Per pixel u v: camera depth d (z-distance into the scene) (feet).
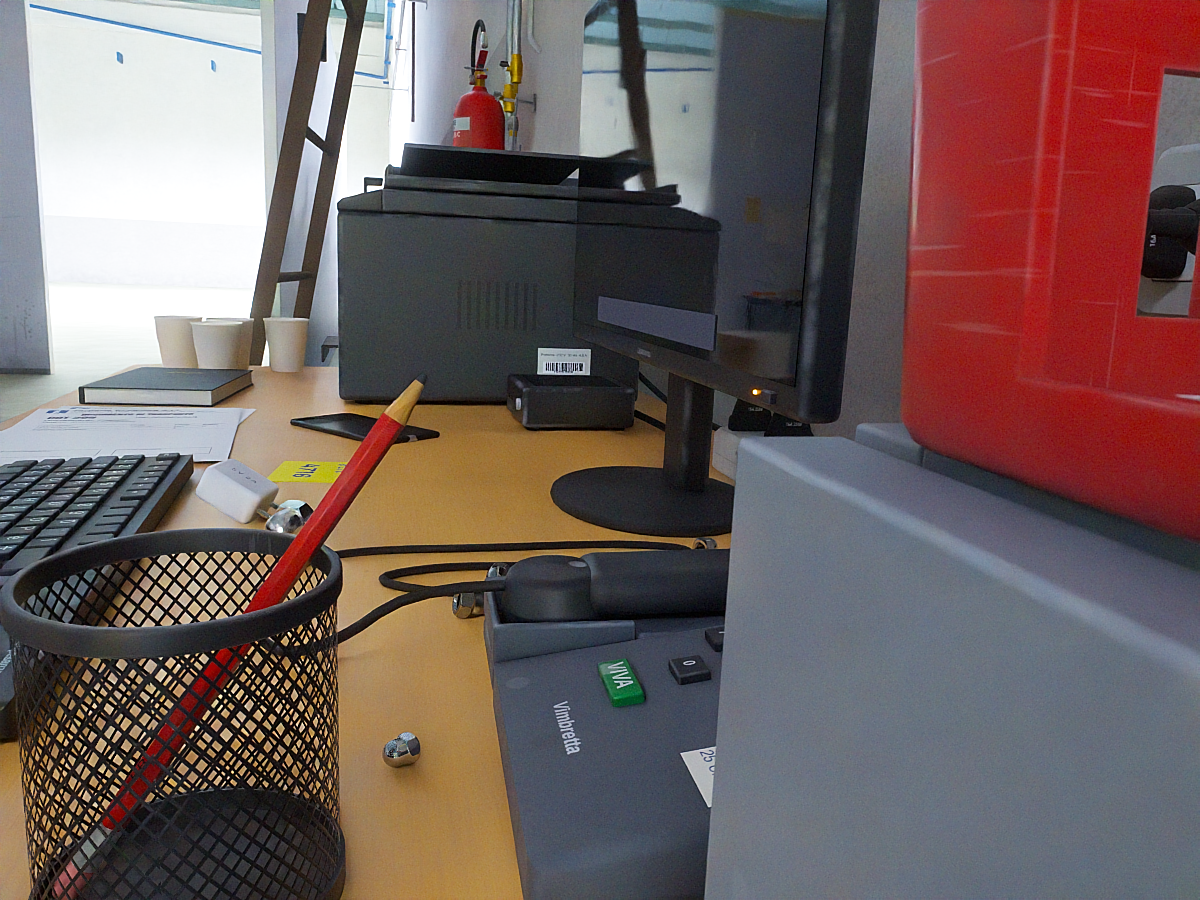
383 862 0.914
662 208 2.148
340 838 0.896
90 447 2.715
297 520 1.884
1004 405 0.319
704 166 1.875
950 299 0.346
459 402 3.951
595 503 2.216
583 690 1.116
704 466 2.314
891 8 2.514
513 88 8.377
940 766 0.279
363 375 3.718
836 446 0.419
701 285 1.895
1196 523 0.248
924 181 0.359
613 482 2.375
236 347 4.296
